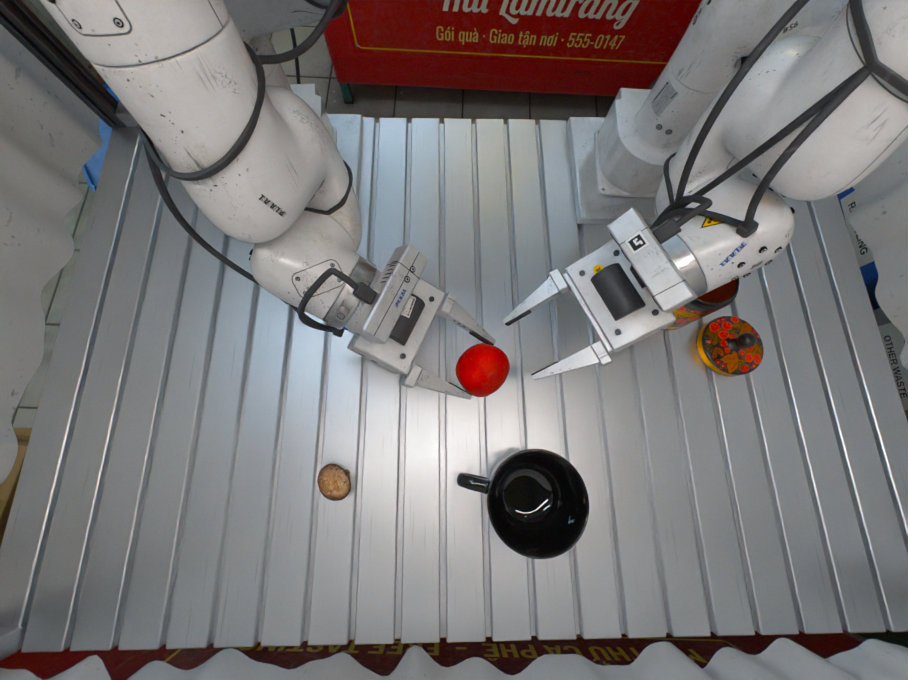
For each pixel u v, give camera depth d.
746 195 0.327
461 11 1.278
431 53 1.420
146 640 0.464
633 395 0.557
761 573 0.500
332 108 1.654
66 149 0.603
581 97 1.702
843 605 0.493
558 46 1.379
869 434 0.550
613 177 0.609
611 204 0.618
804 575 0.501
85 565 0.490
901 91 0.216
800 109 0.253
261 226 0.281
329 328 0.391
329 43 1.398
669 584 0.494
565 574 0.494
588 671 0.436
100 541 0.491
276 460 0.533
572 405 0.551
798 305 0.600
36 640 0.462
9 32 0.501
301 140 0.283
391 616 0.477
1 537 0.833
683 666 0.427
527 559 0.508
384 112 1.655
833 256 0.624
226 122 0.225
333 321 0.373
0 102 0.514
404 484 0.518
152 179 0.630
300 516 0.504
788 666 0.445
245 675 0.433
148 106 0.208
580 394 0.555
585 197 0.621
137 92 0.201
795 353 0.579
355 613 0.487
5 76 0.508
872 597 0.496
